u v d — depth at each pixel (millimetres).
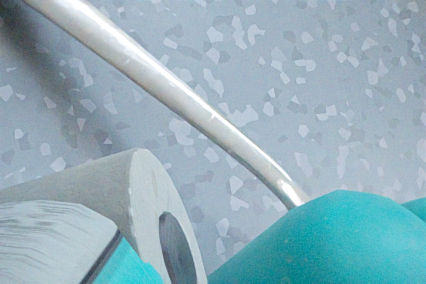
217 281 101
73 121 173
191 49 191
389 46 218
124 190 70
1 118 166
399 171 208
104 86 178
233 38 197
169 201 81
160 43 187
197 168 183
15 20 173
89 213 67
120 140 177
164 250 73
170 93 168
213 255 179
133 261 65
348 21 214
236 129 170
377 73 214
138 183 73
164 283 69
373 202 96
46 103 172
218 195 184
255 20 201
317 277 89
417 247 91
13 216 63
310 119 200
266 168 169
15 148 166
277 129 195
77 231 63
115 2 185
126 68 168
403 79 217
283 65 201
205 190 183
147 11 188
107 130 176
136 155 75
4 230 60
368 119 208
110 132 176
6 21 172
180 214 84
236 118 191
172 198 83
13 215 64
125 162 73
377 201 96
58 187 73
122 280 61
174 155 182
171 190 83
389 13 221
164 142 181
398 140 211
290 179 171
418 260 90
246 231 184
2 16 172
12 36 172
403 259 89
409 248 91
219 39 195
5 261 54
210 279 104
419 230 94
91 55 179
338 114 205
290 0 207
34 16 176
